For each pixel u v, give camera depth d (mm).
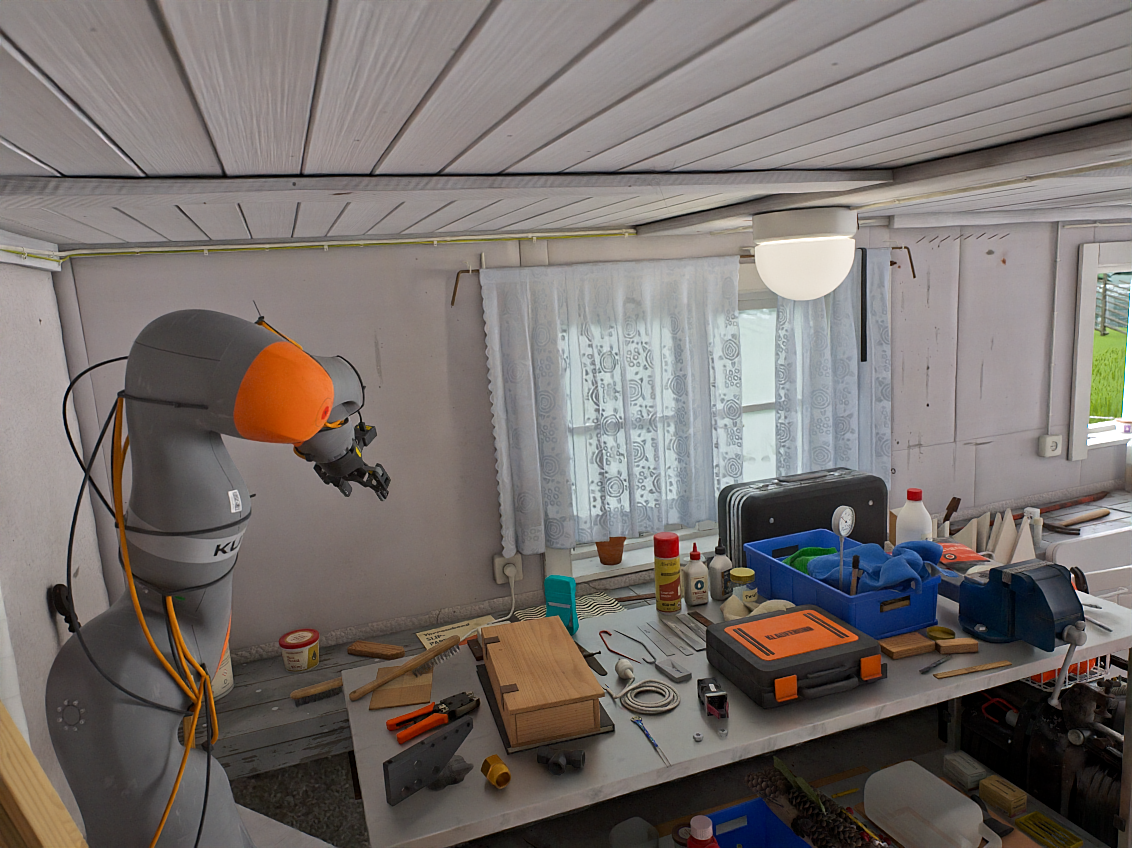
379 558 2283
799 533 2177
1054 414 3129
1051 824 2043
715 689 1542
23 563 1487
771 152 1121
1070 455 3175
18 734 670
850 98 803
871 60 662
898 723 3034
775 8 516
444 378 2273
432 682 1724
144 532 907
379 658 2159
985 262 2899
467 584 2387
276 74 595
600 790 1337
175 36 498
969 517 3060
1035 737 2162
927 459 2939
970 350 2934
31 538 1542
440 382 2271
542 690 1479
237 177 1042
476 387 2310
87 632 965
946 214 2758
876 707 1525
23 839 646
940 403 2923
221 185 1028
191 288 2017
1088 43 656
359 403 1319
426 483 2299
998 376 3000
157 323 879
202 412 879
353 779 2063
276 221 1641
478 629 1877
